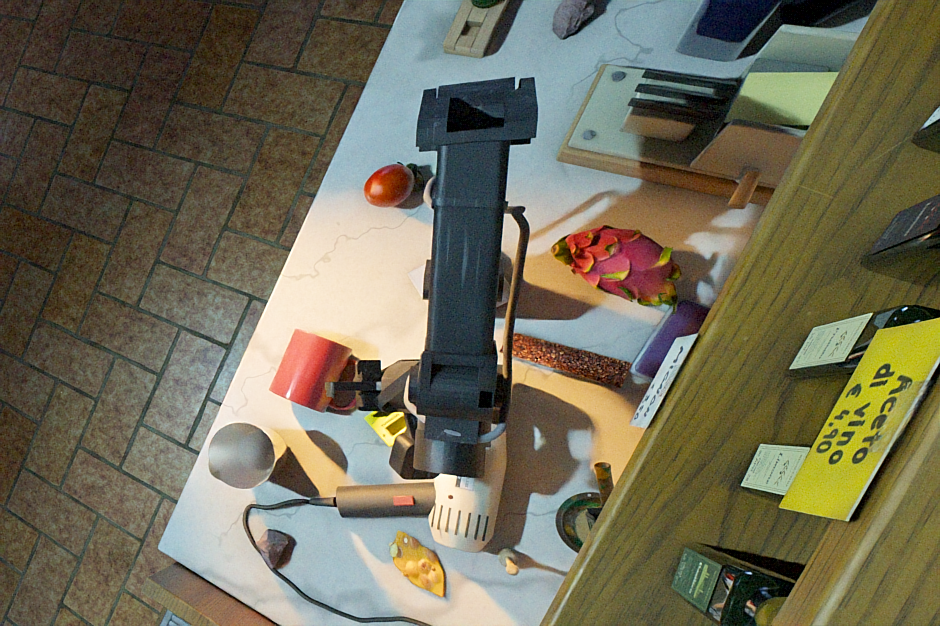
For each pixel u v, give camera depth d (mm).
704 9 761
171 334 2089
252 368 1085
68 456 2233
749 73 715
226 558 1079
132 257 2180
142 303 2148
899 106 429
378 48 1857
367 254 1013
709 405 462
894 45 433
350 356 1012
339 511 968
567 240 839
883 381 233
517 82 935
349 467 1000
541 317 898
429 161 982
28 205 2405
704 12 764
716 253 816
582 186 888
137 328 2149
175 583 1036
